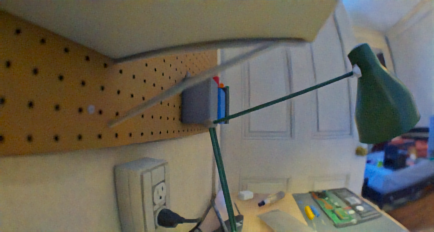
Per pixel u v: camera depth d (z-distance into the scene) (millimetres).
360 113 198
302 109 775
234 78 877
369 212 317
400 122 126
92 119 139
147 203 179
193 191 488
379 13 1596
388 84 148
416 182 745
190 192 462
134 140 204
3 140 52
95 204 149
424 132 1134
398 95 131
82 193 135
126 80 189
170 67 304
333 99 736
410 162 948
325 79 755
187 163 446
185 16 98
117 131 174
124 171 182
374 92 169
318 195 569
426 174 679
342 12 724
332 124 729
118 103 176
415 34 1125
